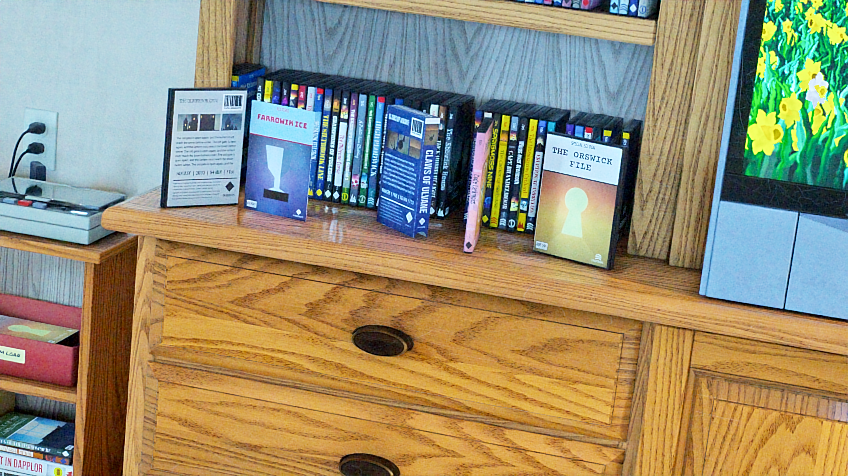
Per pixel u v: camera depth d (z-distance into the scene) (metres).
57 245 2.933
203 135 2.724
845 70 2.408
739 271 2.498
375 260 2.593
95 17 3.204
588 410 2.593
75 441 3.016
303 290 2.670
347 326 2.663
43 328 3.154
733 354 2.520
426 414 2.673
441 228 2.783
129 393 2.806
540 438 2.632
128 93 3.219
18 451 3.133
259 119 2.735
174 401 2.766
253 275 2.686
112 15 3.195
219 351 2.727
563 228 2.658
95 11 3.202
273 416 2.727
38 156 3.285
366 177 2.860
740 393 2.536
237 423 2.745
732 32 2.602
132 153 3.242
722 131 2.636
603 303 2.517
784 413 2.519
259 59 3.115
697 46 2.649
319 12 3.074
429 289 2.626
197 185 2.741
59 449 3.113
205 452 2.770
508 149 2.789
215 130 2.734
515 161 2.789
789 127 2.443
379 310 2.645
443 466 2.671
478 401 2.635
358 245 2.617
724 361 2.525
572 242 2.653
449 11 2.738
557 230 2.664
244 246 2.641
